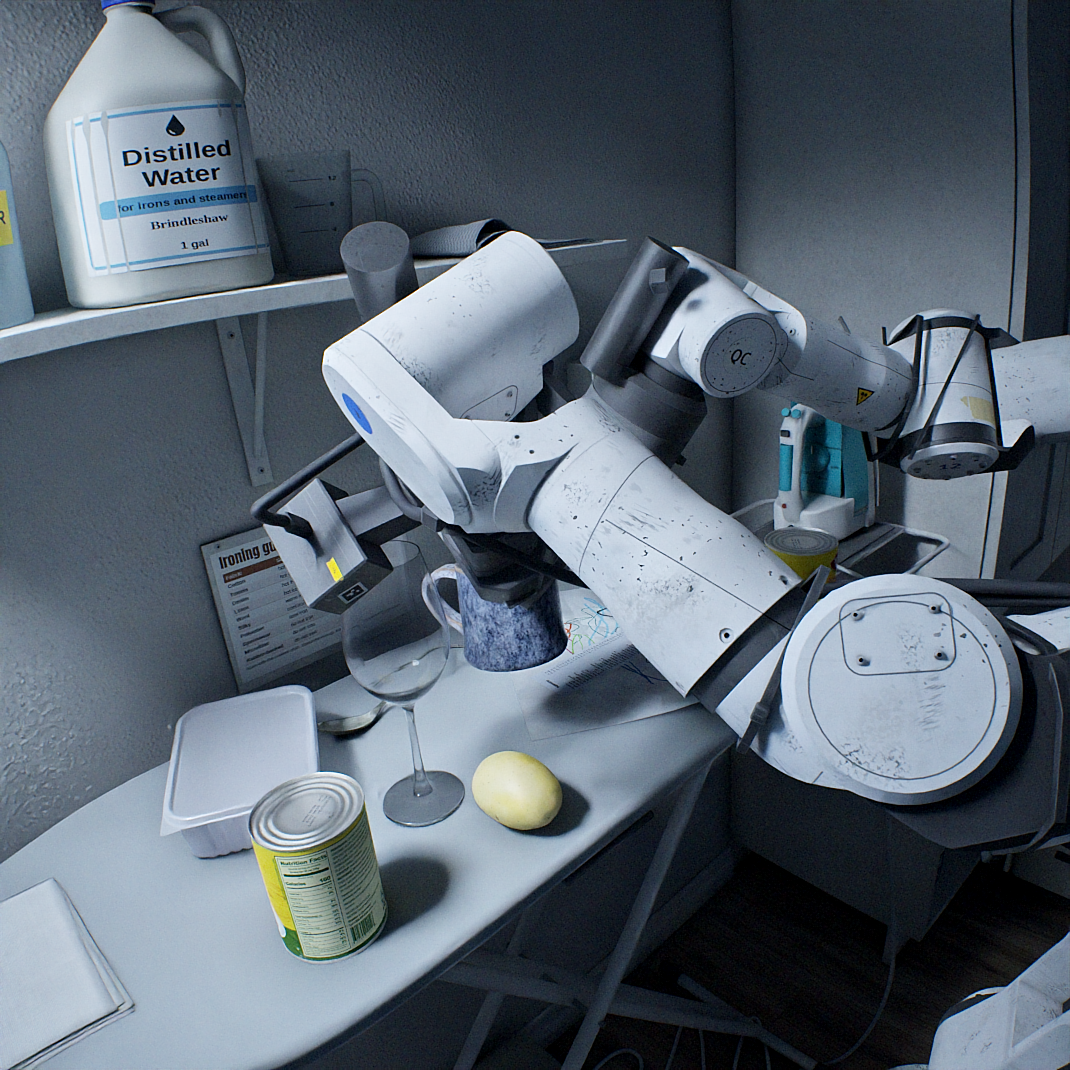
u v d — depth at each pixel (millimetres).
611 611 362
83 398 718
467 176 936
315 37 777
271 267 666
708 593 327
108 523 759
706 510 351
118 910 605
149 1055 482
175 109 569
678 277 556
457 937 569
